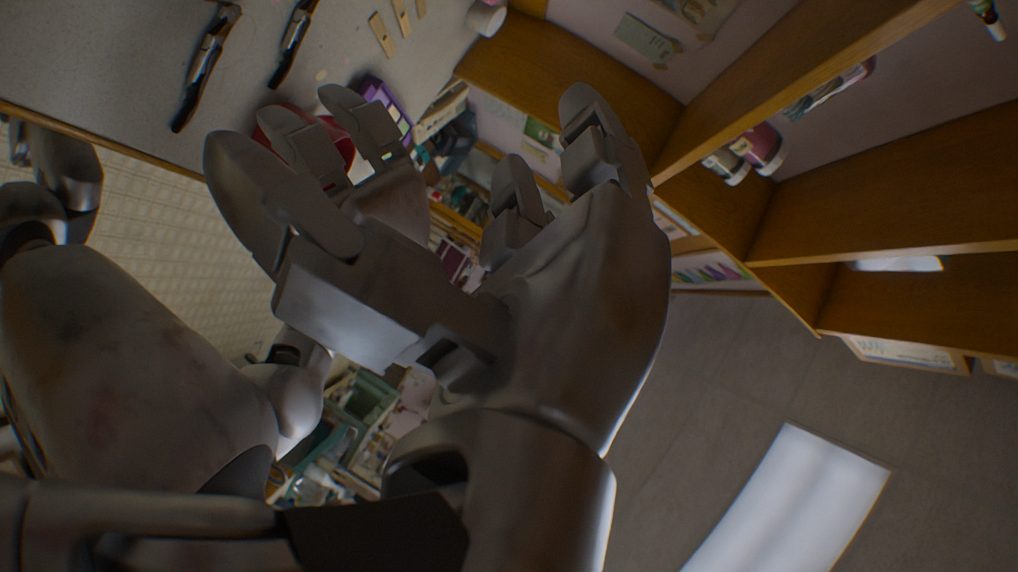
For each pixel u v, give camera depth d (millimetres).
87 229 341
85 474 123
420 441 86
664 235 125
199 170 323
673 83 745
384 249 97
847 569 590
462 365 106
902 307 532
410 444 89
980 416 409
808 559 740
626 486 1955
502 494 67
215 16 221
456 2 578
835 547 679
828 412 1005
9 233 176
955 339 365
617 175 145
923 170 328
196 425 212
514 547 61
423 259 103
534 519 66
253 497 235
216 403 240
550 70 779
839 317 724
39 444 131
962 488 376
